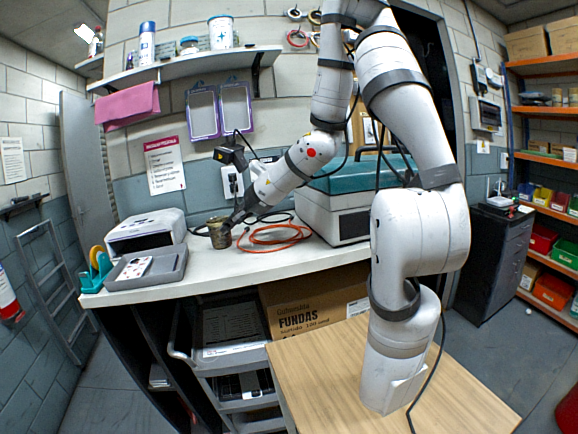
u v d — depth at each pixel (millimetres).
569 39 495
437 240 198
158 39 687
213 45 629
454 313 1509
